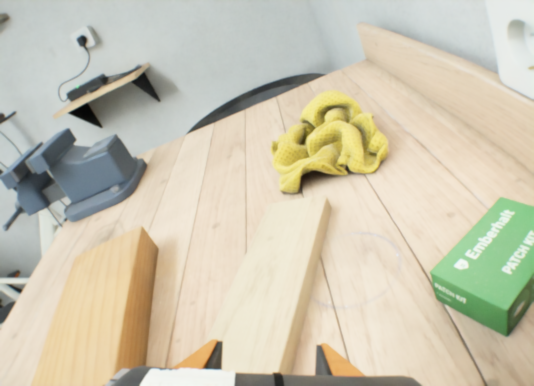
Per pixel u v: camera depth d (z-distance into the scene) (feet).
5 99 5.247
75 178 2.082
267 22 5.048
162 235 1.543
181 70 5.276
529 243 0.708
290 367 0.798
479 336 0.693
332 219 1.187
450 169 1.165
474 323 0.721
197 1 4.865
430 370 0.682
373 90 1.950
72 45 4.994
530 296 0.672
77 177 2.080
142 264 1.251
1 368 1.193
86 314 1.056
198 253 1.327
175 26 4.995
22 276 6.853
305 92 2.370
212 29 5.046
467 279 0.709
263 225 1.201
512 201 0.821
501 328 0.659
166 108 5.520
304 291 0.928
